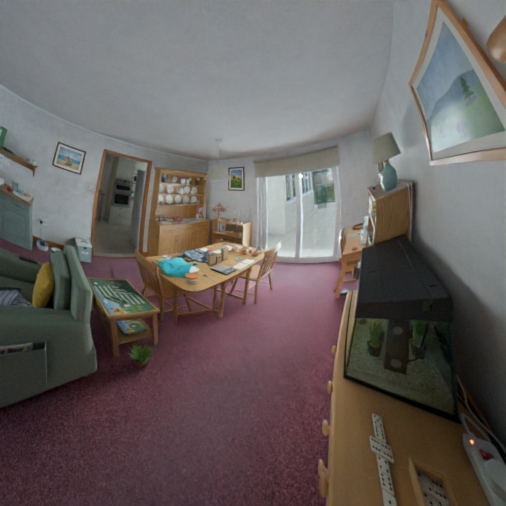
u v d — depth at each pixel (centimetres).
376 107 126.6
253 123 154.0
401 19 38.8
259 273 97.9
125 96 121.3
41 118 189.4
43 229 103.6
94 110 157.3
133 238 235.9
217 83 98.8
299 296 54.7
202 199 325.6
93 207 188.4
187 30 67.3
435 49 19.1
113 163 451.5
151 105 131.0
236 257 125.2
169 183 287.4
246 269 95.4
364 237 66.9
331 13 53.4
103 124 200.3
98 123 200.0
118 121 178.7
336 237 137.2
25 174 131.7
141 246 200.3
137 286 91.0
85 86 113.6
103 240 207.3
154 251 189.5
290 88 99.7
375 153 71.1
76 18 61.1
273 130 173.0
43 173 156.9
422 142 32.7
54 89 125.4
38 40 71.5
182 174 315.9
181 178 317.9
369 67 76.4
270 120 146.8
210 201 342.9
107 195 390.4
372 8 46.4
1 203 58.2
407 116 53.4
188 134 195.6
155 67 89.0
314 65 79.9
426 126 29.3
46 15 57.8
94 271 90.6
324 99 111.0
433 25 17.0
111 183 402.0
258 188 290.0
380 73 79.9
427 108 28.9
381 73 79.8
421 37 27.3
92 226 168.1
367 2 45.1
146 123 172.6
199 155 336.9
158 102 125.3
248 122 151.9
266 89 101.8
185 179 338.6
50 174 165.1
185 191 312.2
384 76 82.2
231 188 324.9
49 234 105.9
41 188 142.3
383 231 30.7
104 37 71.2
